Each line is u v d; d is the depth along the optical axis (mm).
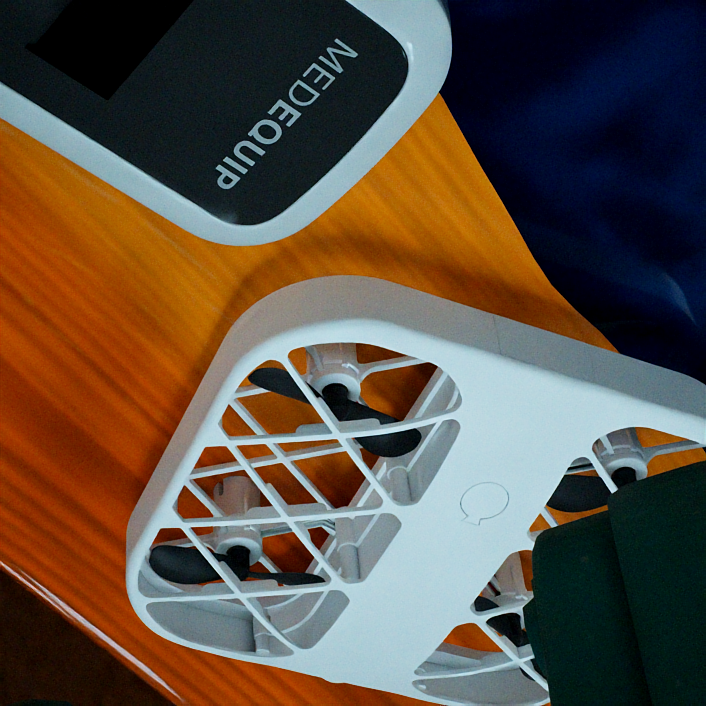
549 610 54
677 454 411
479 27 322
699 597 51
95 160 271
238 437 353
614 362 362
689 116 341
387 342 336
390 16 256
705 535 54
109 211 346
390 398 390
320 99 264
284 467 403
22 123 266
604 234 361
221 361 351
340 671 408
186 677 458
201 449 355
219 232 283
